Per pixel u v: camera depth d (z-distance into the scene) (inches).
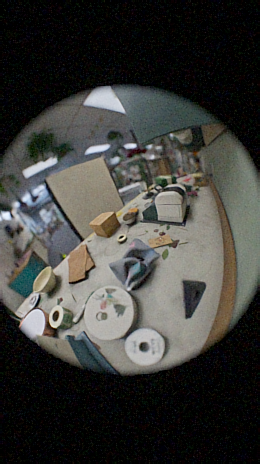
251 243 2.82
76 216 57.47
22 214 145.30
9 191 55.83
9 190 54.51
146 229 17.92
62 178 45.90
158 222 17.93
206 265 7.94
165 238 13.67
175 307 6.33
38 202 202.36
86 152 111.61
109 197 74.95
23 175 57.29
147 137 6.47
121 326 5.58
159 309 6.80
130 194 200.32
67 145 57.09
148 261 10.52
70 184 50.59
